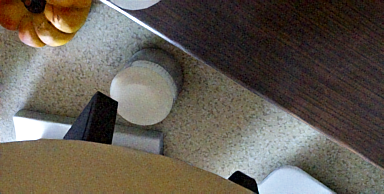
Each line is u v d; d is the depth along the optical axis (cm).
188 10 31.1
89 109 7.3
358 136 32.9
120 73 40.3
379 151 33.1
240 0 30.0
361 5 28.3
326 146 45.3
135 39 44.3
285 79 32.0
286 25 30.1
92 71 47.3
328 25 29.4
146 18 32.1
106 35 44.8
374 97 31.1
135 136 48.0
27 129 51.0
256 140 46.8
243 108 45.3
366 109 31.7
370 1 28.1
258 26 30.5
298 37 30.3
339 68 30.7
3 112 53.0
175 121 48.0
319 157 46.1
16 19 42.2
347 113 32.2
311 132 44.9
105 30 44.6
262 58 31.6
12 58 48.8
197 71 44.5
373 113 31.7
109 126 6.9
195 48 32.4
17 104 51.9
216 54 32.3
